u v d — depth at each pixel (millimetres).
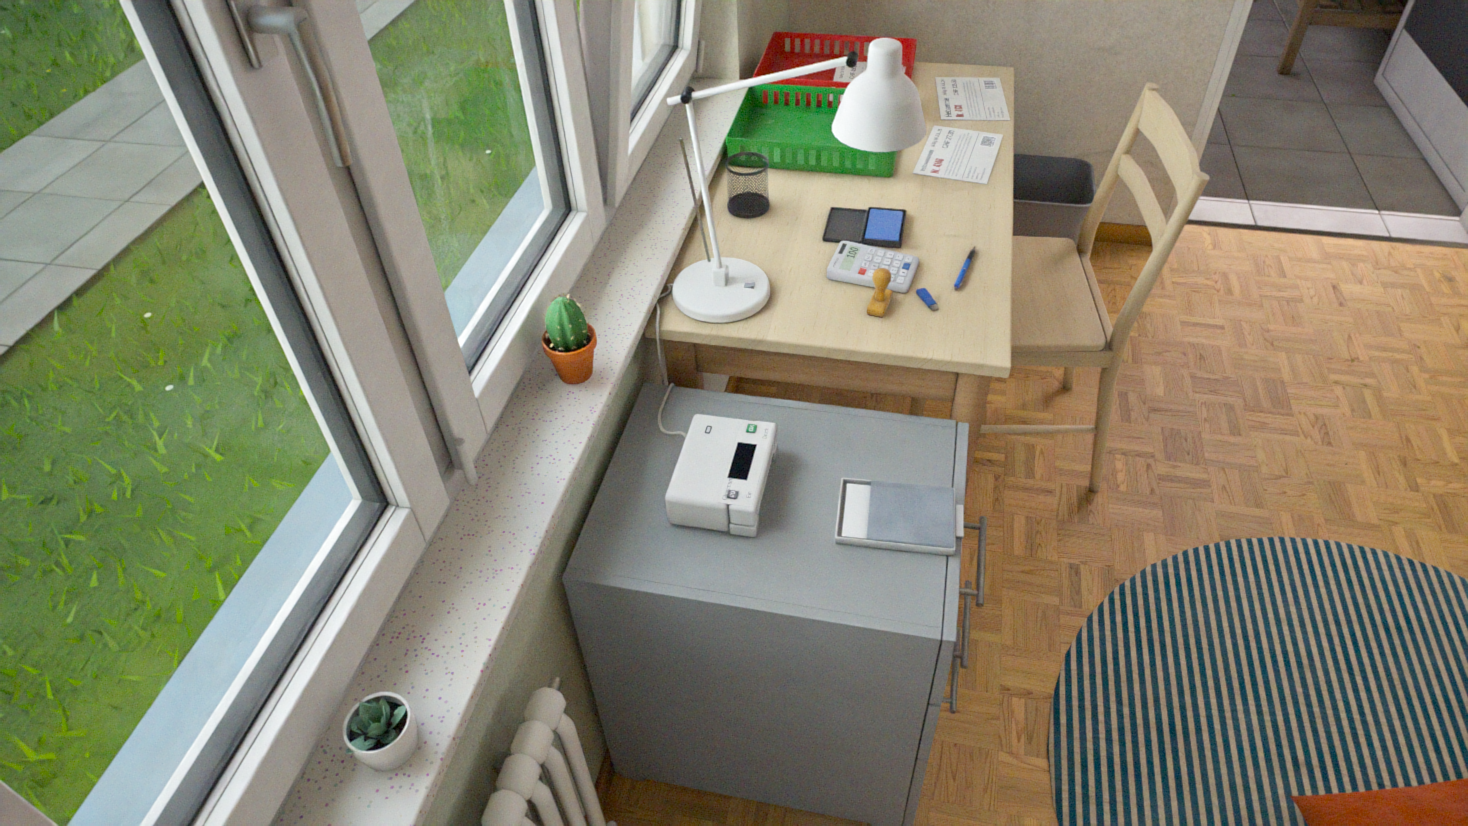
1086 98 2705
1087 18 2555
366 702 1006
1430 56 3298
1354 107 3570
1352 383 2483
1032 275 2113
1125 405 2457
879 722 1428
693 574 1339
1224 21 2484
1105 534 2159
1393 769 1731
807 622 1287
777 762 1593
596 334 1521
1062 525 2182
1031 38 2624
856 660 1325
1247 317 2695
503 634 1135
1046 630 1984
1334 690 1851
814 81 2088
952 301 1603
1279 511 2185
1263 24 4142
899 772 1524
